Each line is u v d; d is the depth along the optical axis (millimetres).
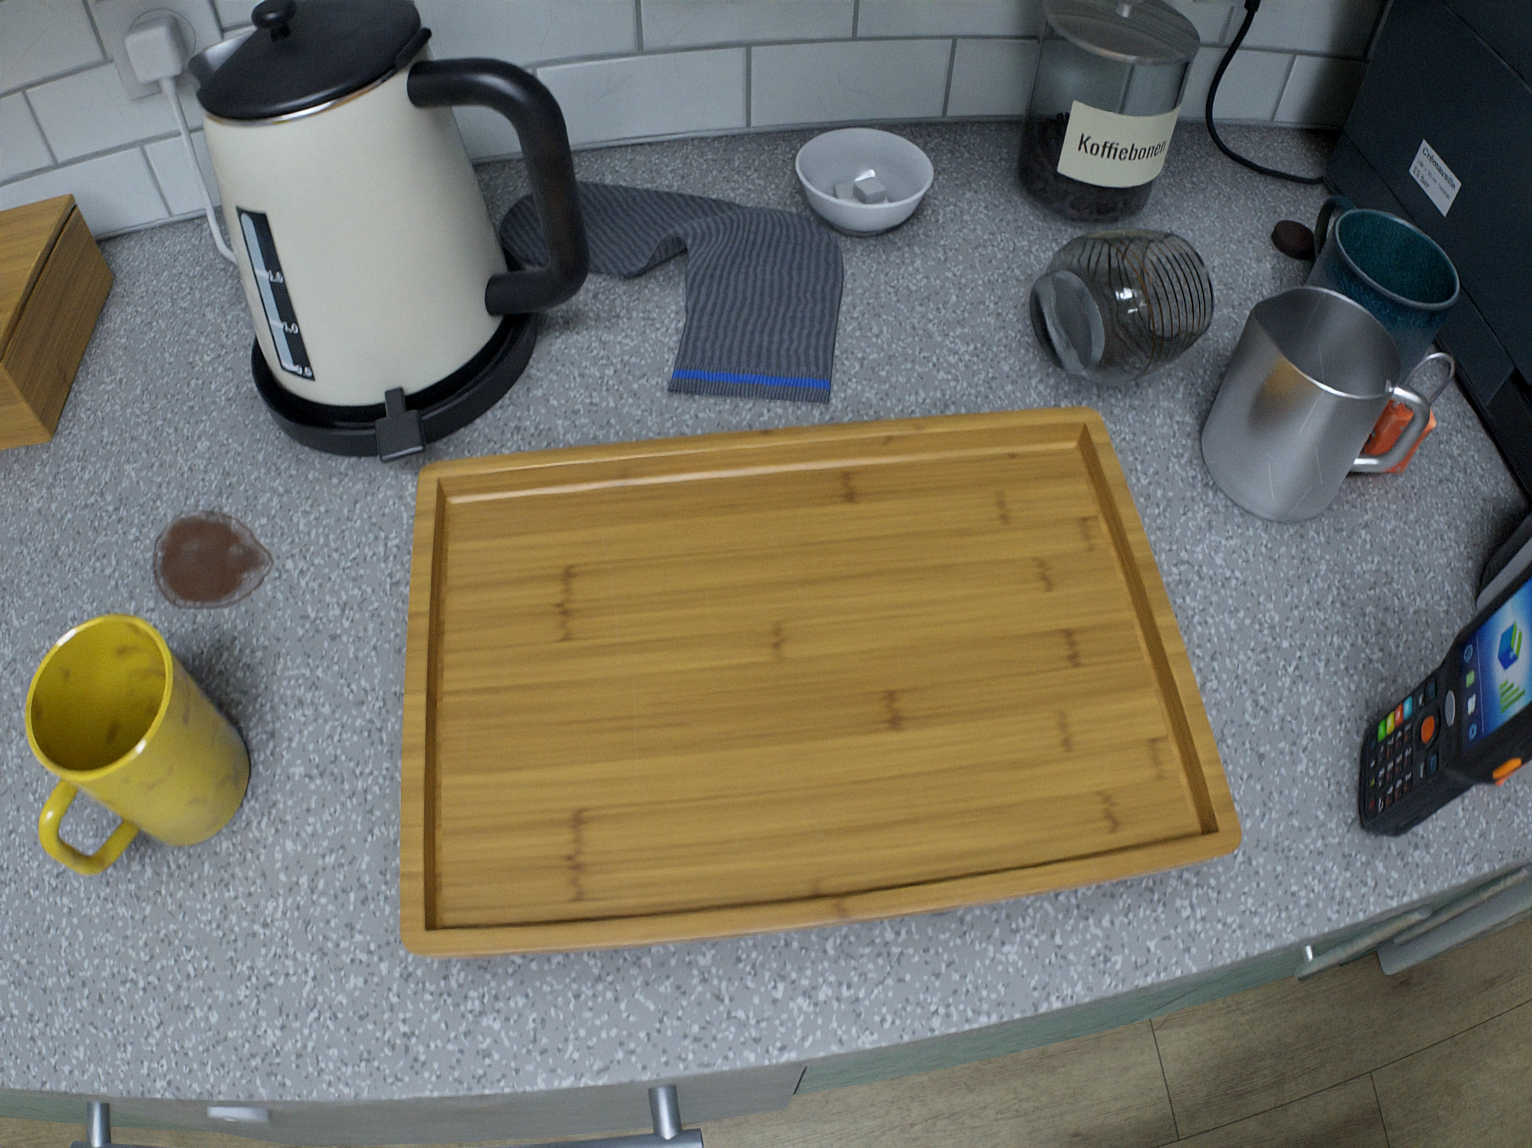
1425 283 617
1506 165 537
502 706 491
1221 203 730
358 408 562
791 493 561
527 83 453
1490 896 560
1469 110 558
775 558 539
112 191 672
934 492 563
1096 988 428
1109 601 528
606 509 554
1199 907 447
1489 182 557
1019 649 512
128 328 645
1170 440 598
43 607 521
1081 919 446
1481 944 1276
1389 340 509
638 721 488
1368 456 555
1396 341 588
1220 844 435
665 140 746
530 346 618
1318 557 554
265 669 506
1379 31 719
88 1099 400
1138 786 472
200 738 420
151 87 603
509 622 516
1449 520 572
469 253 543
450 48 651
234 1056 398
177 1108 667
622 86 704
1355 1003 1244
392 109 451
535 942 411
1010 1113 1188
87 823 453
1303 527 566
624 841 456
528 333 611
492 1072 404
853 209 645
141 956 419
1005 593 529
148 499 564
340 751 483
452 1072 403
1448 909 603
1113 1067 1216
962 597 528
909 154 684
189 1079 389
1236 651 521
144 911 431
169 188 685
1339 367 556
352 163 453
